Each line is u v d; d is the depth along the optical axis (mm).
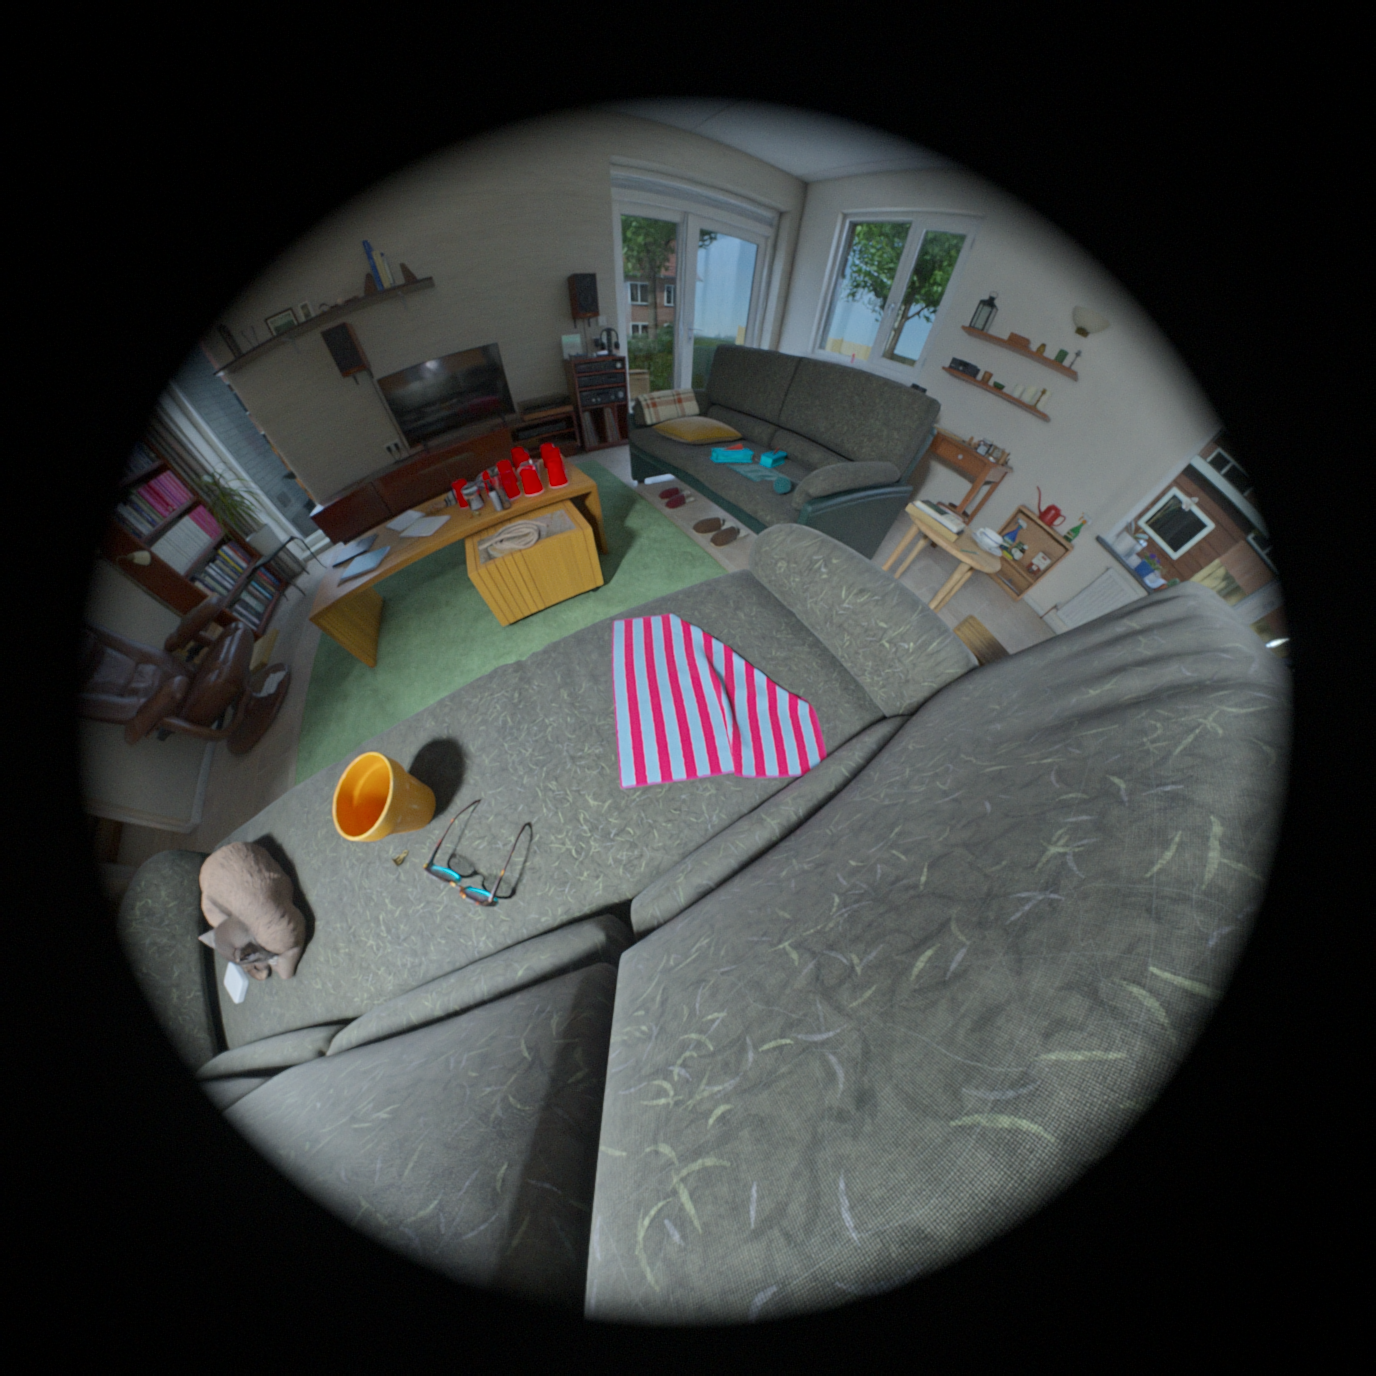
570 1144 61
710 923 182
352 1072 86
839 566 472
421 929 331
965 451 1191
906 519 1928
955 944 65
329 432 1024
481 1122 63
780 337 1996
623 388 1811
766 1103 51
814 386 912
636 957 197
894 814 171
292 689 939
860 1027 60
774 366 989
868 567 448
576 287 1066
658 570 1304
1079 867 50
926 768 195
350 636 883
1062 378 630
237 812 623
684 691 554
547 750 494
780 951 118
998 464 1108
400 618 1145
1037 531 1300
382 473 1371
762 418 1239
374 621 1093
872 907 110
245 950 162
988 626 1361
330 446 1096
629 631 623
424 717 507
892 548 1633
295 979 232
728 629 635
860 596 451
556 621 1135
